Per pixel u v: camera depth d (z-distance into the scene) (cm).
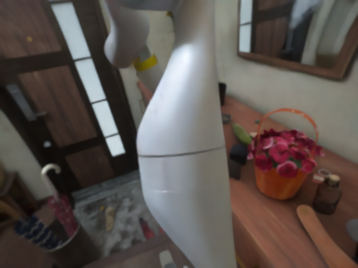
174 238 19.0
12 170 162.0
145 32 35.6
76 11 135.0
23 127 149.5
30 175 168.8
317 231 43.5
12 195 172.1
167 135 17.3
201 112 17.5
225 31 96.8
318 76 60.9
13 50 134.3
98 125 176.8
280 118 80.5
